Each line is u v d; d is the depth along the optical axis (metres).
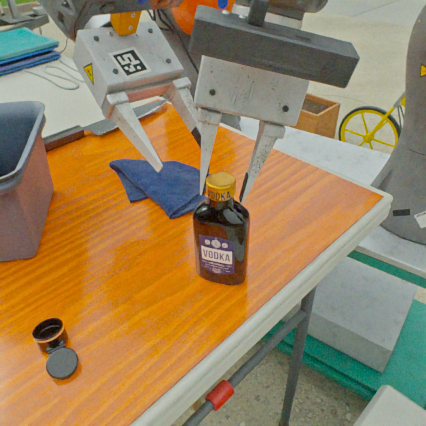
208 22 0.281
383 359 0.991
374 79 2.998
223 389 0.622
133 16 0.435
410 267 0.727
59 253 0.535
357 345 1.020
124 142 0.771
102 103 0.451
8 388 0.389
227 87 0.368
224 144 0.757
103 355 0.415
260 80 0.366
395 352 1.068
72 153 0.742
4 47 1.125
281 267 0.506
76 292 0.482
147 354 0.415
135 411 0.369
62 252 0.536
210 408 0.608
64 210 0.608
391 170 0.793
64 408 0.373
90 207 0.612
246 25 0.288
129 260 0.522
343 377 1.034
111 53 0.439
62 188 0.654
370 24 4.213
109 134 0.798
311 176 0.666
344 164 0.997
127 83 0.438
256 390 1.148
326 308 1.061
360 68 3.188
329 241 0.542
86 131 0.787
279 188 0.641
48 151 0.750
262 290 0.478
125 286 0.487
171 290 0.481
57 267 0.515
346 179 0.663
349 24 4.230
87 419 0.364
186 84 0.481
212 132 0.400
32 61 1.124
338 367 1.038
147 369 0.402
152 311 0.457
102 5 0.389
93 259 0.525
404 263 0.731
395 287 1.112
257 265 0.510
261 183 0.653
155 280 0.494
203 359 0.413
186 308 0.460
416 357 1.055
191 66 0.953
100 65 0.427
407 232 0.772
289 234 0.555
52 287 0.488
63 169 0.699
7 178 0.434
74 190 0.649
